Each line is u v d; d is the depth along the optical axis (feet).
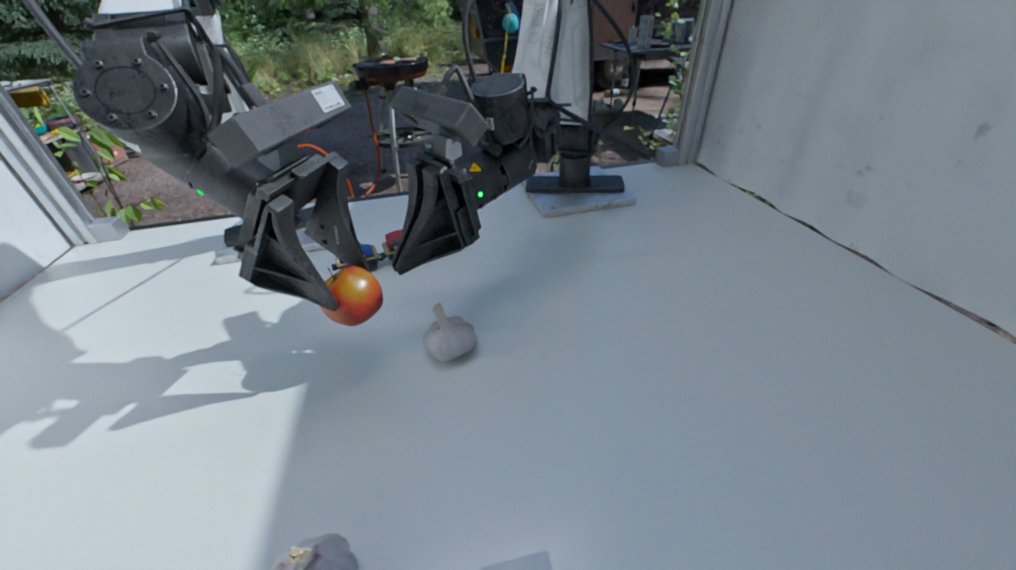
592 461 1.191
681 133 3.004
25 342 1.791
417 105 1.287
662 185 2.785
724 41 2.637
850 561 0.953
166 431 1.363
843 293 1.745
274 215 1.010
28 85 9.706
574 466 1.182
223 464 1.251
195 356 1.655
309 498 1.149
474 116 1.165
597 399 1.369
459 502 1.116
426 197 1.368
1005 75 1.394
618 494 1.109
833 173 2.061
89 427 1.395
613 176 2.762
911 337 1.516
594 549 1.004
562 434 1.269
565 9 1.655
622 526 1.043
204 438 1.332
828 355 1.468
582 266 2.029
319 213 1.352
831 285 1.794
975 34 1.454
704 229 2.261
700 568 0.959
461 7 19.798
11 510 1.170
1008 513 1.017
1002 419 1.225
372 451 1.258
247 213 1.107
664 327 1.636
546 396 1.391
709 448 1.203
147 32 0.939
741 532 1.016
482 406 1.373
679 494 1.100
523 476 1.166
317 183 1.256
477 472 1.184
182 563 1.031
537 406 1.360
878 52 1.769
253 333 1.752
